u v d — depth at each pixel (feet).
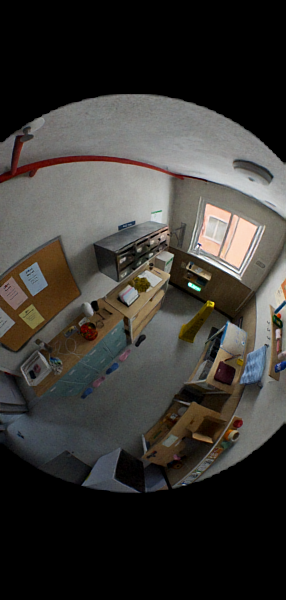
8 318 1.815
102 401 4.324
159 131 0.527
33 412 2.944
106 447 2.388
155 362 5.776
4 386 2.654
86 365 3.601
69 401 4.070
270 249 3.015
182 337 6.492
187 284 8.367
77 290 3.454
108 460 1.458
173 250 7.481
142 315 5.848
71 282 3.137
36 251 1.915
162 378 5.162
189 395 4.334
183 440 1.587
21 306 2.079
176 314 7.717
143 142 0.924
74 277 3.127
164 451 1.364
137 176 2.732
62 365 2.838
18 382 3.964
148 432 2.895
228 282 5.976
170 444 1.554
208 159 1.056
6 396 2.228
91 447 2.264
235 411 1.531
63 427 2.860
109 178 2.204
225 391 2.511
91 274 3.682
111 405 4.207
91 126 0.356
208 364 4.673
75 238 2.614
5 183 0.610
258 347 2.617
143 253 3.776
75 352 3.176
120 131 0.562
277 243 2.527
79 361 3.121
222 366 3.129
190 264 6.613
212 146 0.535
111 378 5.209
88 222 2.642
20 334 2.227
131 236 3.352
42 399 3.749
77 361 2.998
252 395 1.428
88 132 0.471
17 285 1.830
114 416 3.787
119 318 3.997
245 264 4.748
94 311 4.171
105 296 4.826
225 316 7.358
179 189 4.572
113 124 0.385
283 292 2.121
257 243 3.563
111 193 2.576
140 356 6.031
